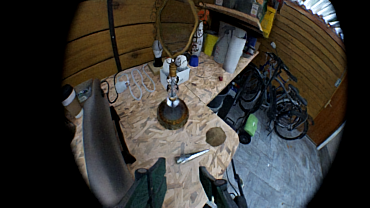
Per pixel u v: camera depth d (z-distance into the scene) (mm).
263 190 738
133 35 359
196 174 188
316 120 1273
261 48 1924
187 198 141
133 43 379
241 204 223
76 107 122
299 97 954
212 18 781
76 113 121
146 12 353
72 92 108
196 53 690
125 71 380
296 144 1330
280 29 1476
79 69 176
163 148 214
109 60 303
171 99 250
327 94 978
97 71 262
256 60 2107
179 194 144
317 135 1255
